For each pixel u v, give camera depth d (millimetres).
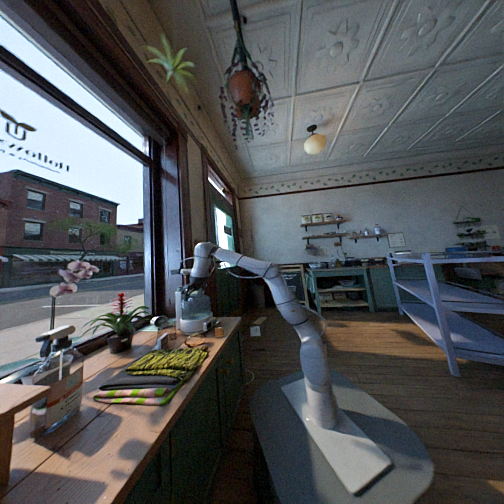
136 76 897
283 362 1224
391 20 1069
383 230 2654
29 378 450
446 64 1340
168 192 1200
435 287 1058
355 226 2727
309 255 2704
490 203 2470
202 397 529
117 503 248
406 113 1796
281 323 1942
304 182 2949
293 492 389
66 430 356
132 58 905
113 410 399
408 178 2672
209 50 1163
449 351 1010
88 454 307
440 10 1029
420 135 2158
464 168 2581
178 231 1149
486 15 1071
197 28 1051
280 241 2889
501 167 2489
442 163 2638
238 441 706
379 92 1538
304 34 1110
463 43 1210
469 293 1282
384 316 1983
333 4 984
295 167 2739
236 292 2285
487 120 1958
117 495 250
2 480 268
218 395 625
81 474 278
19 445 331
